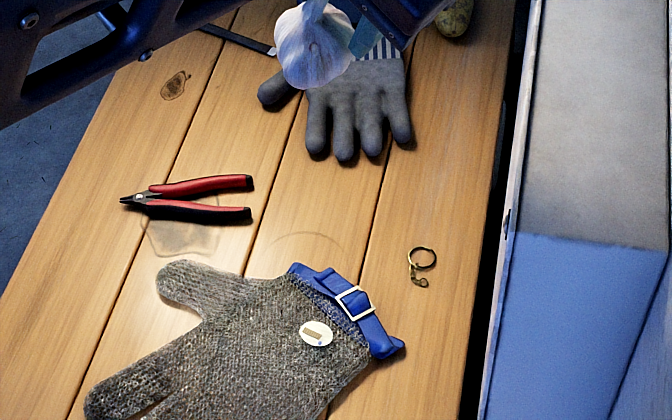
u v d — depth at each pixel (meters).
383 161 0.911
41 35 0.236
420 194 0.884
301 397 0.744
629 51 0.604
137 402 0.749
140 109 0.966
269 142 0.931
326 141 0.914
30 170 2.152
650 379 0.519
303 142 0.930
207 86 0.985
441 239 0.851
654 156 0.548
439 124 0.939
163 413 0.743
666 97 0.578
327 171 0.905
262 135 0.938
